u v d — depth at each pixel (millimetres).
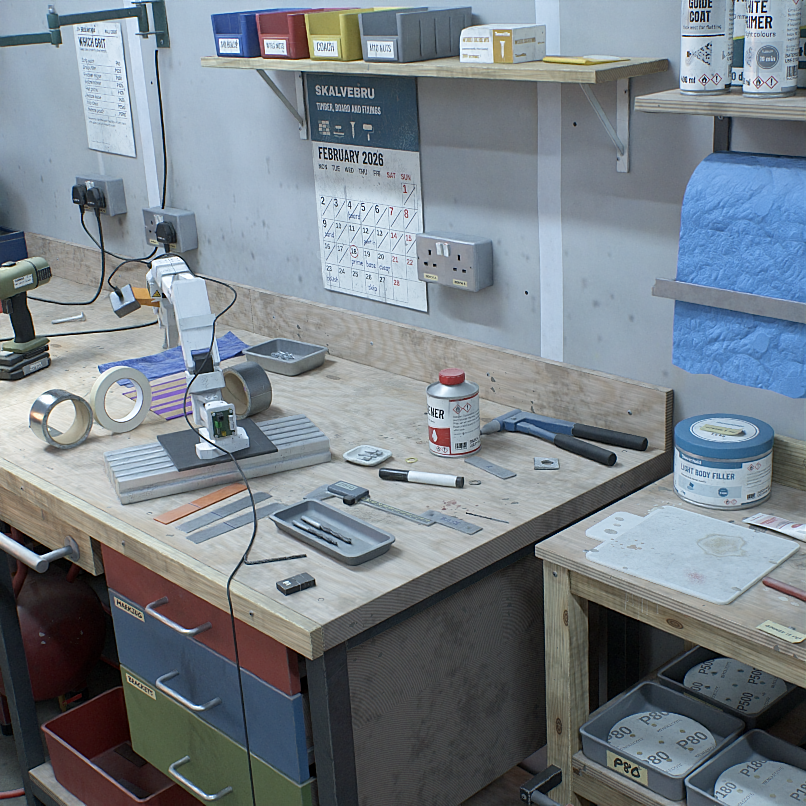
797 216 1503
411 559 1671
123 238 3053
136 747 2056
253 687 1709
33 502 2013
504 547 1738
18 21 3129
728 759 1705
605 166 1924
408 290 2332
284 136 2481
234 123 2590
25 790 2559
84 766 2335
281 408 2257
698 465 1752
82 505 1901
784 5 1491
